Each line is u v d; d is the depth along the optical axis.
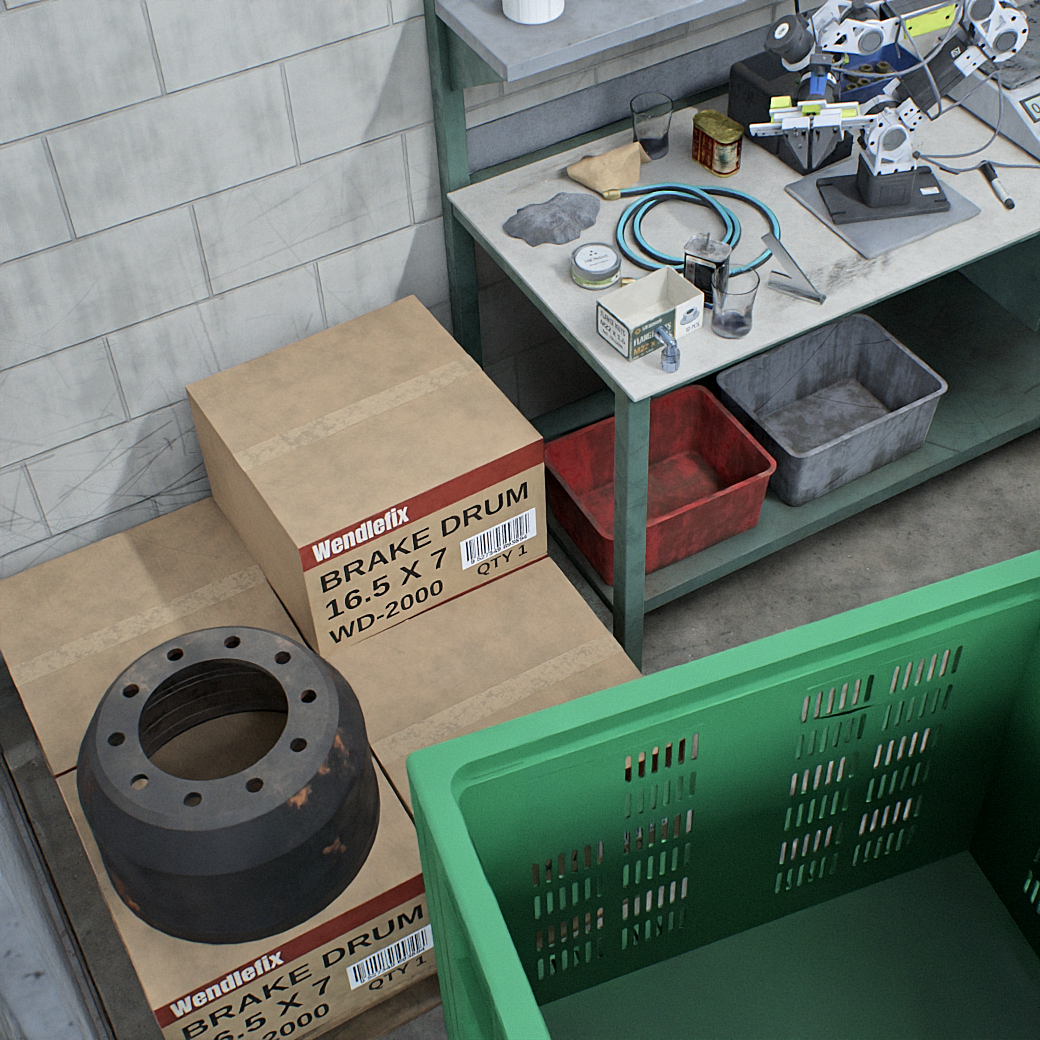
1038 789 2.432
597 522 3.004
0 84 2.392
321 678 2.384
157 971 2.359
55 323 2.705
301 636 2.827
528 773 2.086
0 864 1.960
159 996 2.332
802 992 2.565
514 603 2.827
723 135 2.838
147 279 2.741
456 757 2.039
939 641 2.227
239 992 2.406
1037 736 2.389
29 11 2.344
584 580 3.157
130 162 2.583
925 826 2.614
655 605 3.118
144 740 2.589
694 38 3.024
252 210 2.760
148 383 2.885
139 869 2.275
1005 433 3.383
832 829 2.505
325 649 2.739
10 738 3.186
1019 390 3.466
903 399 3.370
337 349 2.878
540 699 2.678
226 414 2.767
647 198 2.807
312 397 2.790
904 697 2.300
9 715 3.226
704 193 2.806
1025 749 2.436
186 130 2.597
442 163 2.864
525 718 2.077
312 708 2.346
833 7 2.553
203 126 2.608
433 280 3.075
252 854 2.248
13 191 2.512
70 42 2.405
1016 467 3.612
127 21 2.429
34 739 3.183
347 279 2.965
